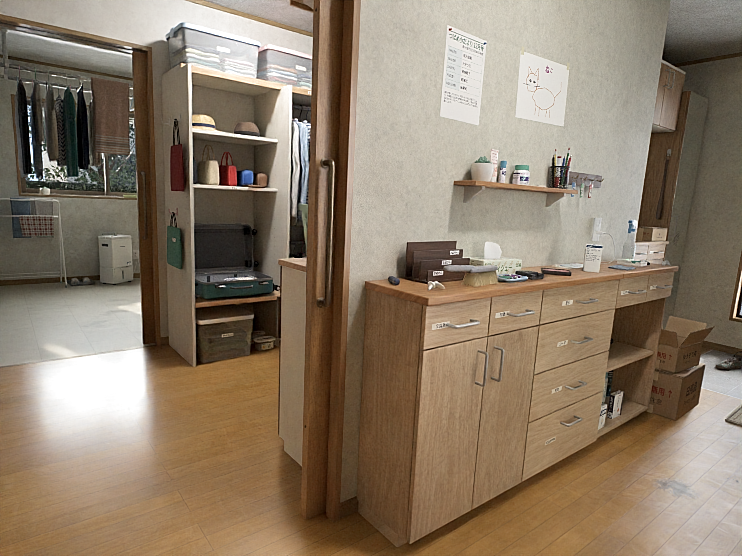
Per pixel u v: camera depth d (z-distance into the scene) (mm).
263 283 3187
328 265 1466
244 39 3045
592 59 2175
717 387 3131
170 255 3107
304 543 1543
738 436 2445
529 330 1707
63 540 1505
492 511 1750
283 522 1637
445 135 1682
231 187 3153
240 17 3404
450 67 1640
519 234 2053
